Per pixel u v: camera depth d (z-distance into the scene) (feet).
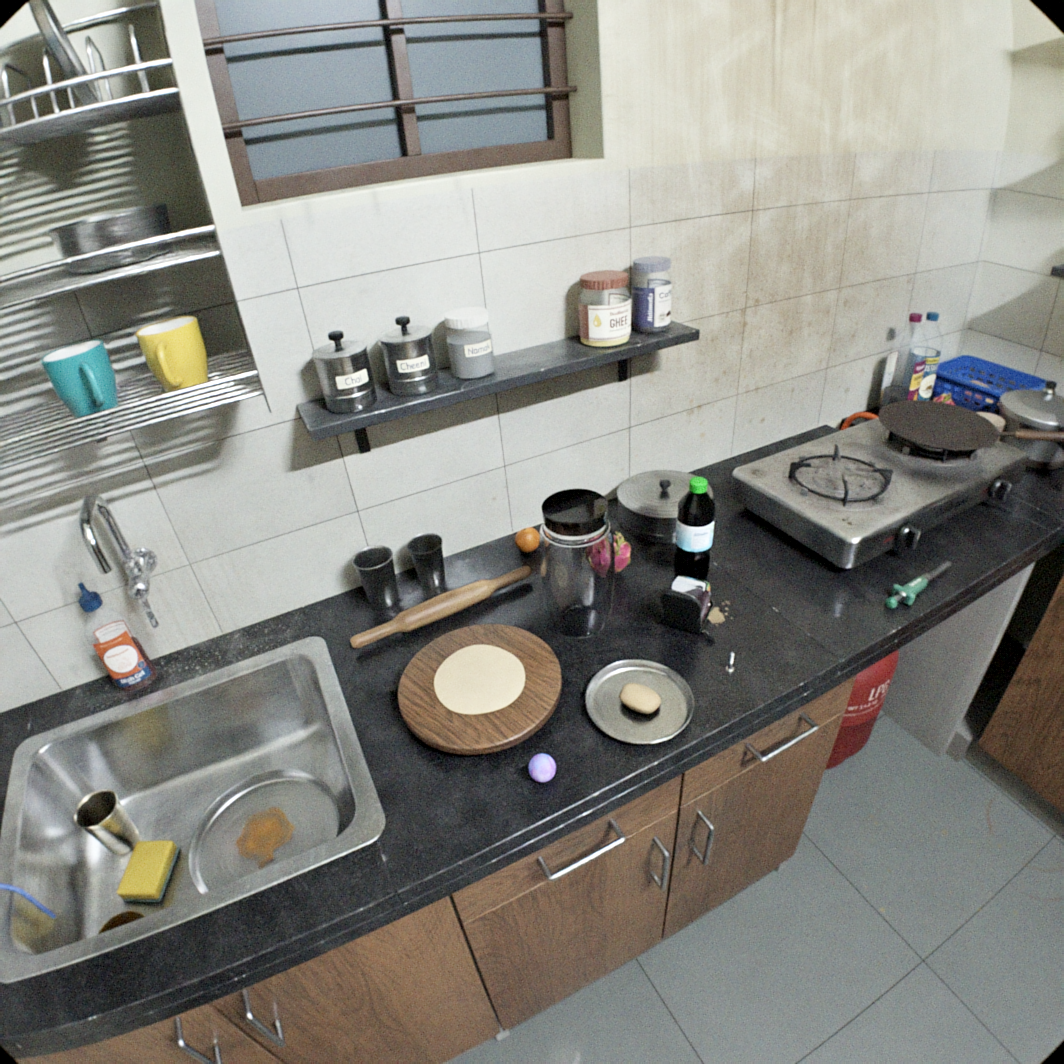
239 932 2.251
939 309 5.385
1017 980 3.882
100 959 2.151
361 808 2.681
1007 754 4.983
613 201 3.542
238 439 3.246
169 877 3.068
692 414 4.620
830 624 3.368
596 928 3.603
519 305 3.599
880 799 5.313
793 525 3.858
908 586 3.441
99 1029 2.008
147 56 2.276
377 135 3.225
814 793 4.161
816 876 4.826
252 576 3.655
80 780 3.256
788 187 4.027
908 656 5.596
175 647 3.638
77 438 2.259
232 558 3.545
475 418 3.823
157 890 2.939
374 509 3.810
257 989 2.417
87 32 2.116
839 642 3.251
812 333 4.785
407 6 2.963
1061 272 4.183
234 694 3.479
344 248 3.034
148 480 3.128
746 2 3.265
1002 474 3.987
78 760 3.207
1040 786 4.742
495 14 3.007
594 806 2.699
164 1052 2.374
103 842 3.061
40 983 2.047
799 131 3.849
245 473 3.349
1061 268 4.175
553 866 2.967
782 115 3.737
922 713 5.623
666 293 3.638
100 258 2.082
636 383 4.249
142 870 3.003
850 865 4.861
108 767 3.311
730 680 3.112
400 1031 3.190
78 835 3.166
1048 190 4.595
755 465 4.267
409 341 3.064
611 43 3.087
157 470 3.126
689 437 4.719
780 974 4.249
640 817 3.121
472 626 3.430
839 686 3.468
